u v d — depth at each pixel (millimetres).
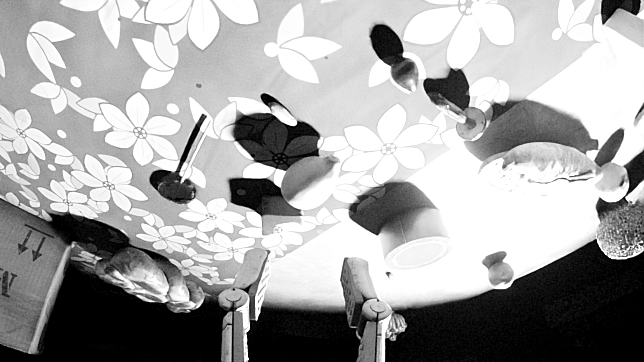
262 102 236
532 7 165
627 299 1978
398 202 369
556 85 224
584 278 2434
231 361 71
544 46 191
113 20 160
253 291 104
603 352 4731
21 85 179
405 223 368
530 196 336
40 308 290
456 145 288
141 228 382
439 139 281
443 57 208
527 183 271
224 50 195
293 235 415
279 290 609
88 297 1597
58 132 231
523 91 231
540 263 664
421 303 803
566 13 163
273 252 455
